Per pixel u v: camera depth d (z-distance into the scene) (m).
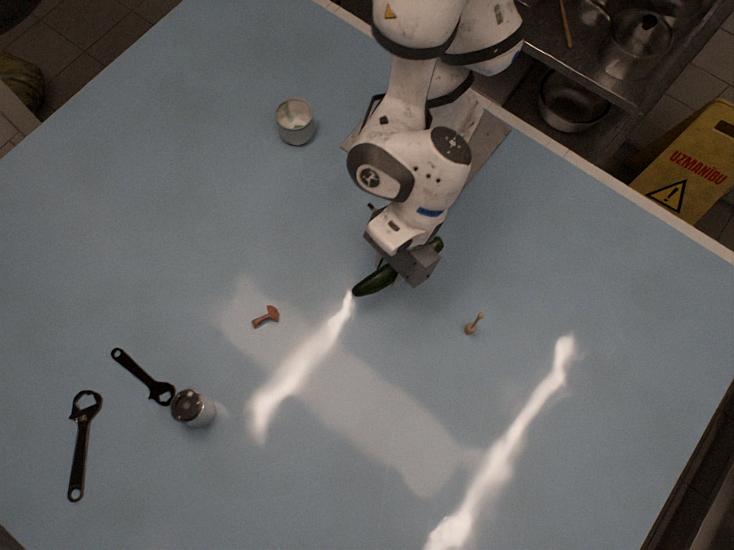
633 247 1.099
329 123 1.192
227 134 1.181
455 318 1.048
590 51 1.549
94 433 0.975
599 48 1.531
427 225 0.797
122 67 1.238
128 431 0.976
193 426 0.946
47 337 1.032
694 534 1.532
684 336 1.039
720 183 1.657
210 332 1.037
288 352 1.025
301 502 0.939
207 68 1.238
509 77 2.011
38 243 1.095
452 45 0.827
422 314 1.051
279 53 1.253
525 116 1.975
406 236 0.798
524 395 1.001
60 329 1.037
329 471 0.956
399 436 0.976
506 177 1.150
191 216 1.116
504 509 0.937
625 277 1.078
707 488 1.751
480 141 1.166
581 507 0.939
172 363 1.017
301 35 1.271
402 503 0.940
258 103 1.208
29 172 1.148
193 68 1.238
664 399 1.000
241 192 1.135
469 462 0.962
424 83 0.748
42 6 2.386
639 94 1.501
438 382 1.008
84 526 0.925
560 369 1.017
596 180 1.149
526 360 1.022
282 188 1.139
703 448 1.792
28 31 2.340
